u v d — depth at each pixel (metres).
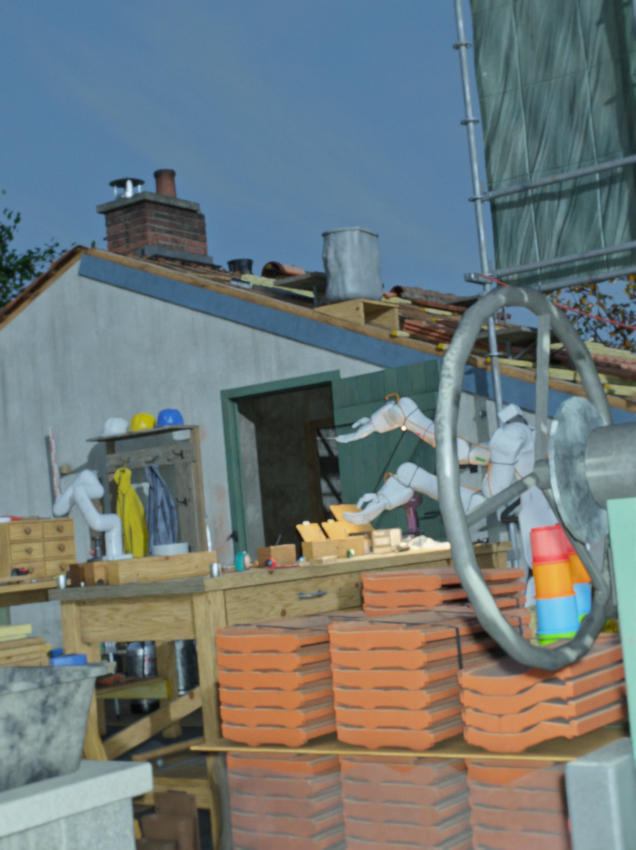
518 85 8.274
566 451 1.292
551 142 8.127
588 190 7.975
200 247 12.013
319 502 12.944
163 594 4.251
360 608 4.778
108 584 4.458
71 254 10.667
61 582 4.471
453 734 2.199
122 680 6.537
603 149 7.919
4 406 11.041
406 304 13.940
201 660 4.122
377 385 8.705
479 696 2.098
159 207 11.617
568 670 2.009
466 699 2.111
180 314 9.899
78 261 10.550
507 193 8.135
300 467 13.057
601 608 1.425
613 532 1.281
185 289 9.843
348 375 8.990
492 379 8.179
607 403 1.496
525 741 2.050
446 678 2.296
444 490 1.193
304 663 2.318
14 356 10.978
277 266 12.590
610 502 1.284
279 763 2.335
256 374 9.461
